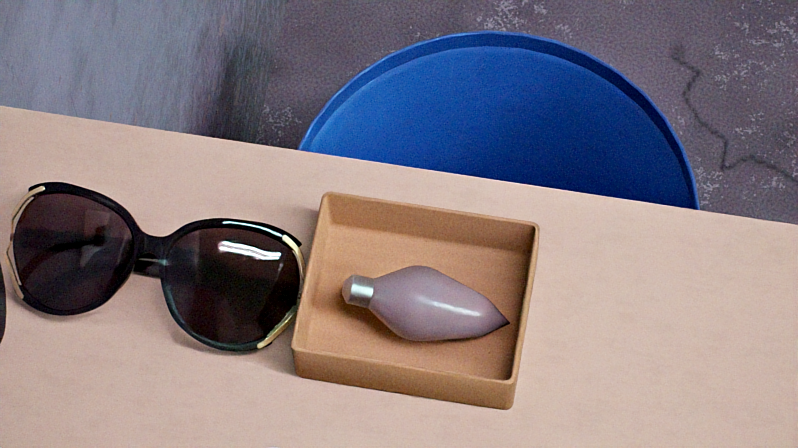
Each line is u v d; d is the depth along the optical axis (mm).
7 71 1161
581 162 1748
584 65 1643
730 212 1928
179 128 1625
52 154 1126
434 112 1717
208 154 1124
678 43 1995
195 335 1068
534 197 1110
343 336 1081
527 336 1081
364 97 1649
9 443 1066
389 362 1040
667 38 1997
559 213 1107
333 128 1640
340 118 1642
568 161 1758
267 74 1975
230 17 1758
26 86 1201
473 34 1638
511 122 1737
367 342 1080
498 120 1736
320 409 1069
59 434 1067
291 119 1974
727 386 1069
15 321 1090
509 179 1813
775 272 1092
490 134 1756
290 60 1997
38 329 1088
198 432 1066
